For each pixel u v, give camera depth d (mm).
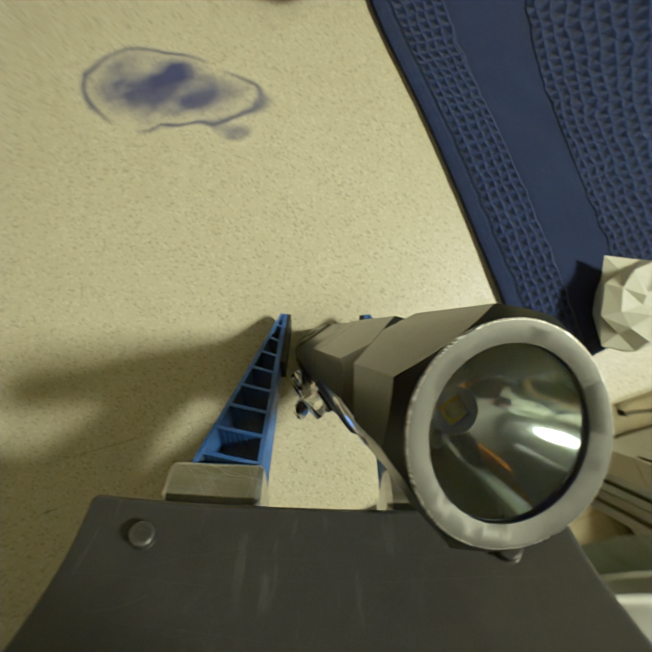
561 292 194
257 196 182
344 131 187
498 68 194
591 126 199
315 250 185
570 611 70
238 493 100
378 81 190
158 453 175
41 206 171
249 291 181
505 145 193
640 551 411
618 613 71
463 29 192
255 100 182
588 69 199
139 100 177
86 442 172
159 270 177
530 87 196
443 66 191
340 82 188
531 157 195
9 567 167
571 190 197
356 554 79
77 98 174
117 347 174
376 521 84
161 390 176
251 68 183
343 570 76
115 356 174
